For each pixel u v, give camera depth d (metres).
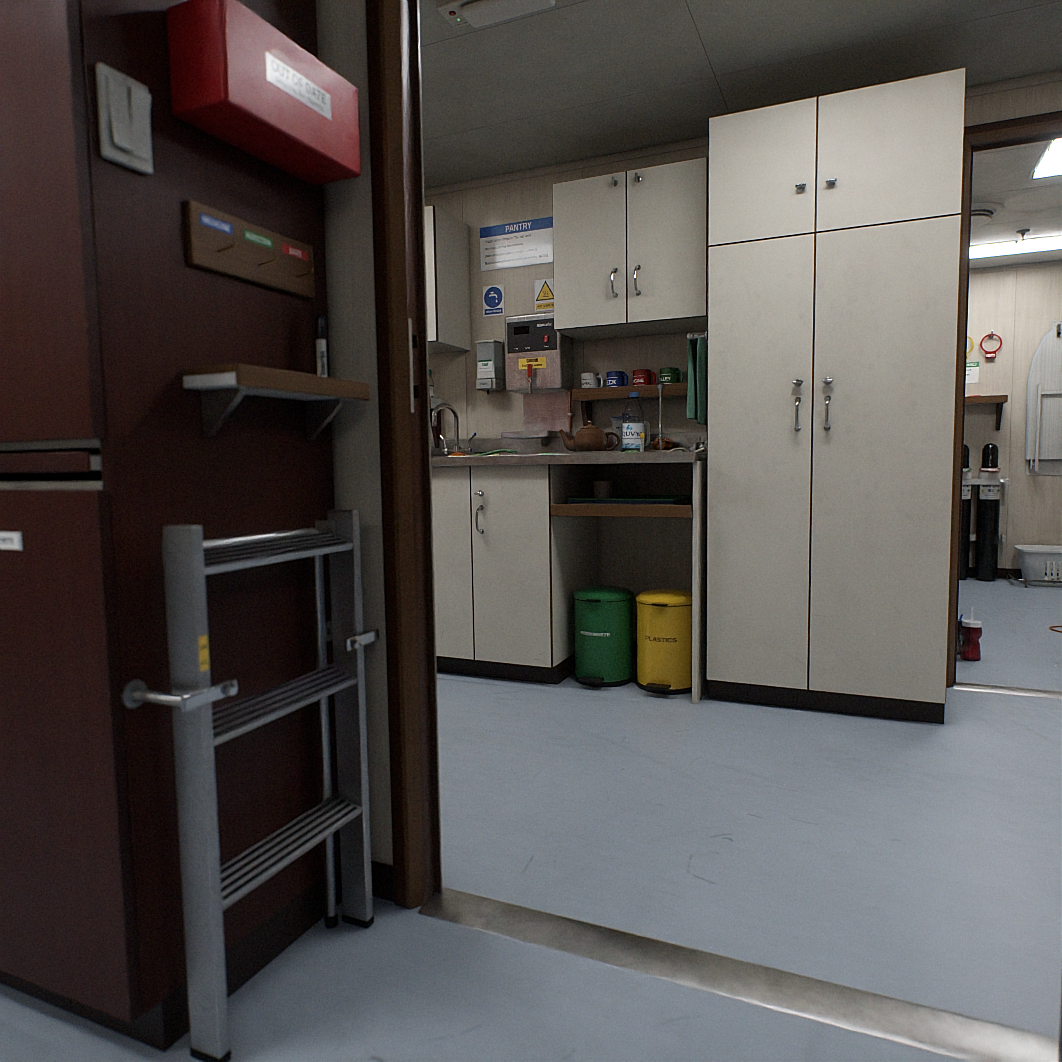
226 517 1.228
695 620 2.702
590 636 2.944
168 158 1.112
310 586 1.418
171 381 1.125
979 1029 1.155
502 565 2.976
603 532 3.397
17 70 1.016
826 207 2.450
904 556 2.442
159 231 1.101
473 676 3.123
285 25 1.328
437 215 3.283
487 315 3.537
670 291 2.870
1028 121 2.625
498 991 1.258
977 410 5.382
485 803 1.955
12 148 1.033
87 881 1.098
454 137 3.048
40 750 1.118
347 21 1.401
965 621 3.241
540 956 1.346
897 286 2.386
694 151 3.100
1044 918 1.434
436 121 2.903
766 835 1.766
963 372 2.785
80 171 0.990
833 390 2.487
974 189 3.734
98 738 1.062
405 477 1.429
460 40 2.351
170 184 1.116
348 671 1.400
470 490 3.008
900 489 2.431
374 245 1.401
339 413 1.482
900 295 2.385
